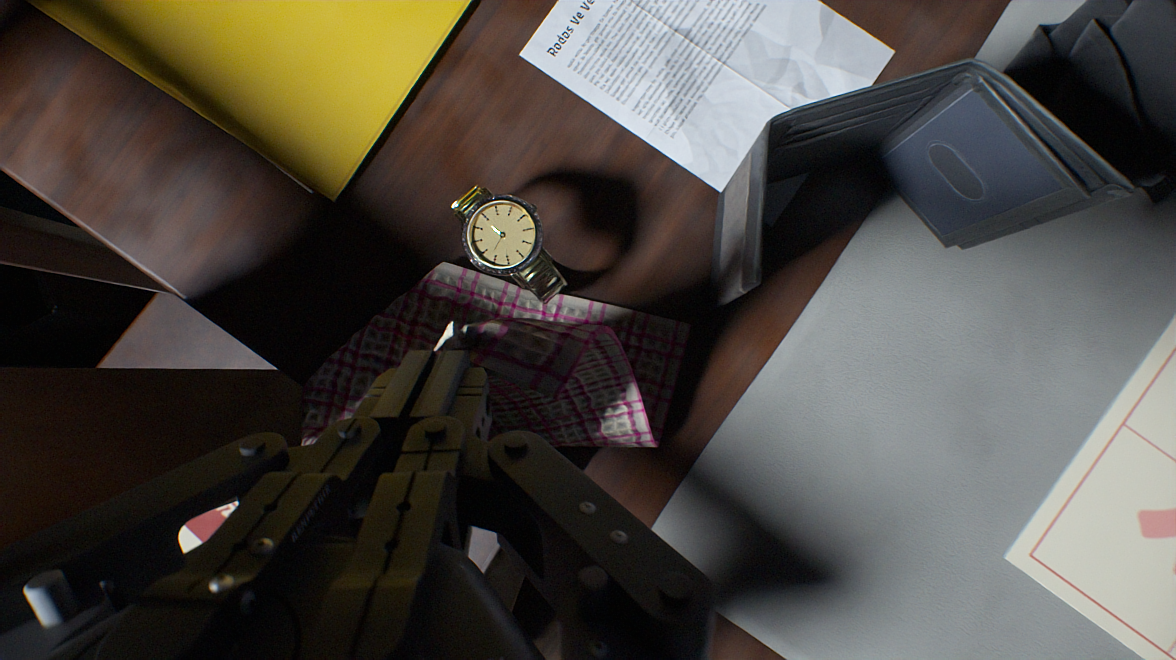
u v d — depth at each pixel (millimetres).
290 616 91
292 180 357
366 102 352
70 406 327
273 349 353
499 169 356
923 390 345
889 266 348
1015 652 338
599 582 95
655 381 346
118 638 78
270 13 355
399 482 110
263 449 127
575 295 352
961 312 346
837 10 357
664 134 355
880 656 339
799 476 344
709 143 354
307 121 352
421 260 354
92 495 282
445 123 357
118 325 1115
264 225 356
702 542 343
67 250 496
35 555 102
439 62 359
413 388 153
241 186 357
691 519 343
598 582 95
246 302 354
